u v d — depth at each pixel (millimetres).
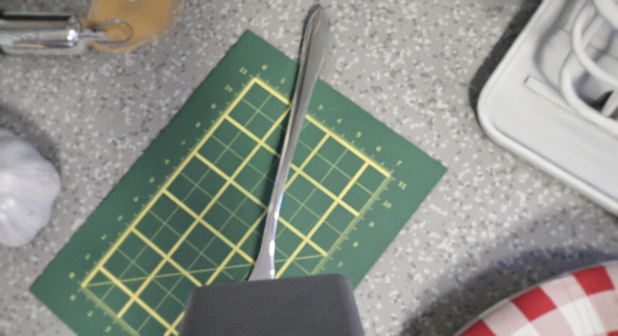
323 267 374
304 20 411
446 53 396
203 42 416
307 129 393
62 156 410
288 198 385
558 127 374
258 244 381
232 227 385
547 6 386
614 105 325
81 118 414
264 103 400
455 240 371
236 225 385
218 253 383
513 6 398
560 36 386
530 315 322
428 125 387
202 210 389
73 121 414
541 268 362
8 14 411
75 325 383
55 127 415
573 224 366
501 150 379
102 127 411
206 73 411
